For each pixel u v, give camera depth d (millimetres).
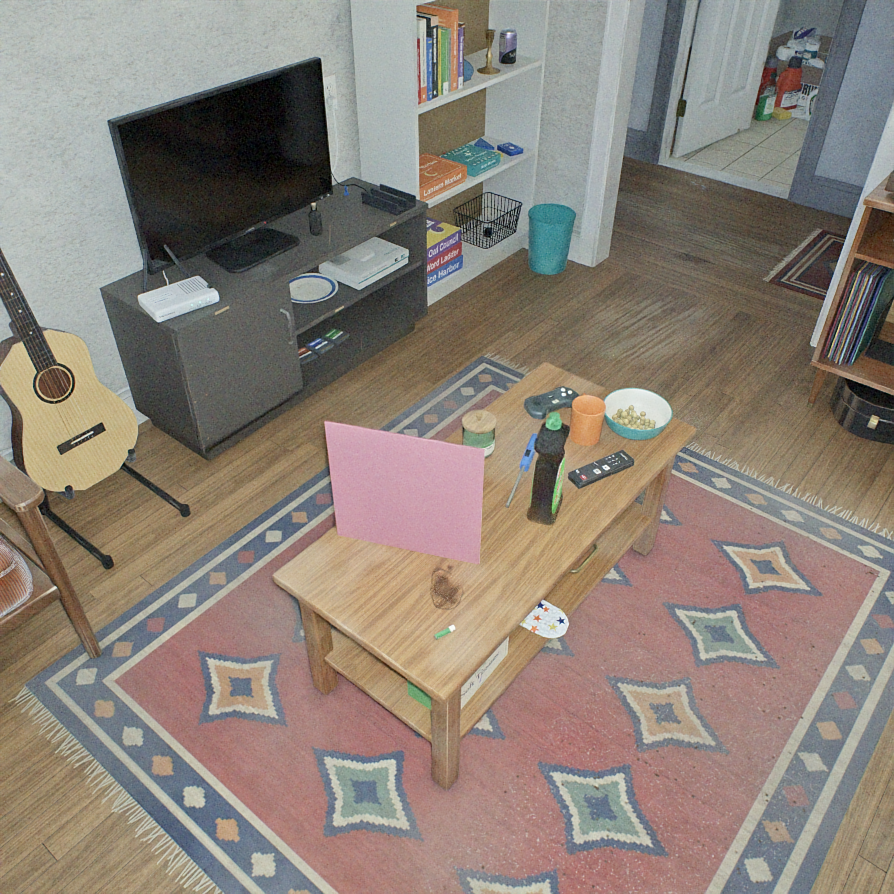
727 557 2297
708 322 3243
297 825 1725
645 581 2231
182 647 2064
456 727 1653
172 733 1885
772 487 2515
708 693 1967
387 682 1823
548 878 1645
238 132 2353
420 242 2951
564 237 3424
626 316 3275
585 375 2968
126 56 2212
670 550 2317
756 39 4482
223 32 2408
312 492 2493
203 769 1819
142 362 2473
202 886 1635
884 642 2081
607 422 2005
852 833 1720
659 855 1680
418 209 2823
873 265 2526
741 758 1841
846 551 2315
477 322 3239
